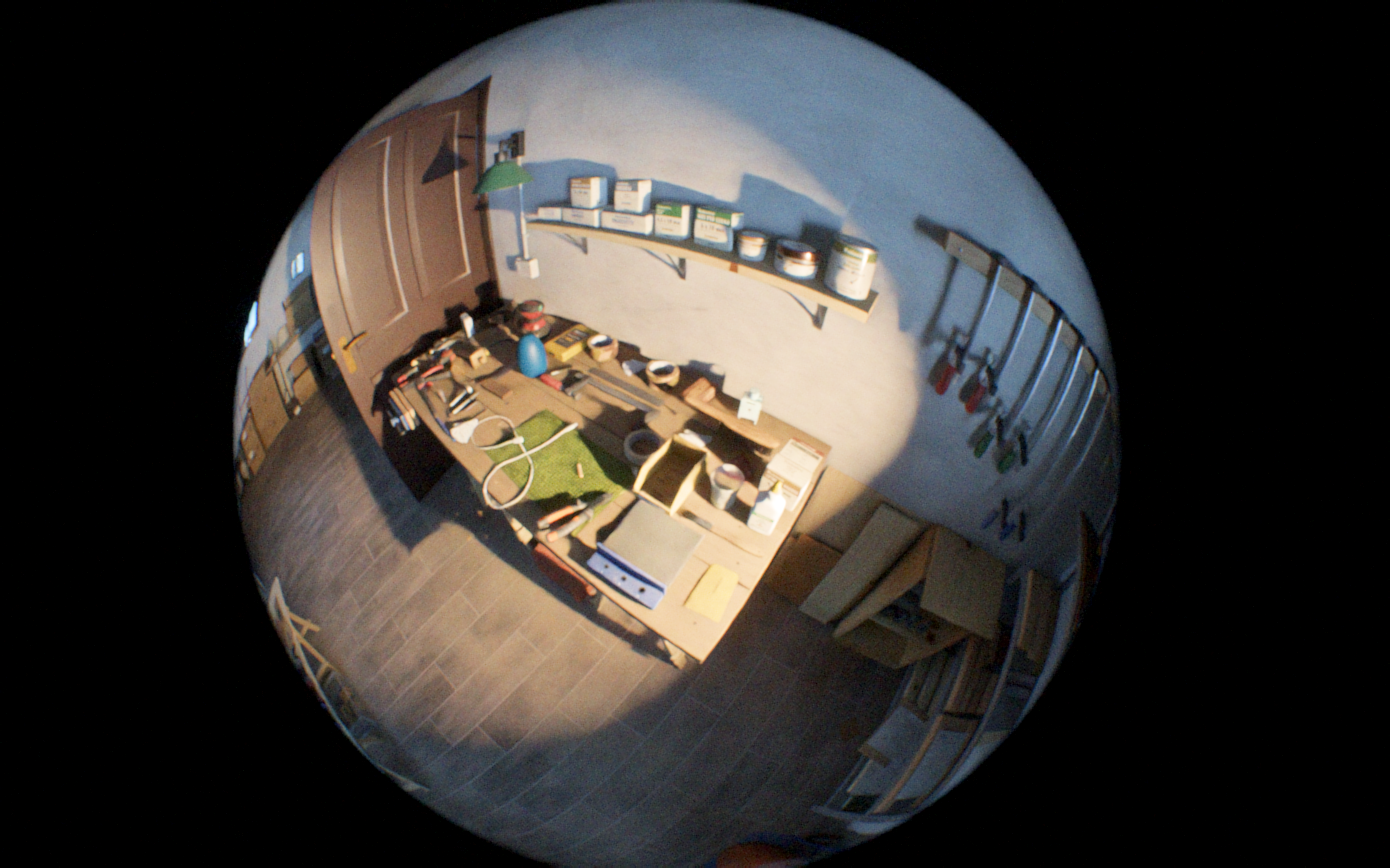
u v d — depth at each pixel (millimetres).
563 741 1006
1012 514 639
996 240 432
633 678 1233
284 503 1432
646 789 882
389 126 487
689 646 645
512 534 1638
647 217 821
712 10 280
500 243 1435
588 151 890
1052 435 534
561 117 826
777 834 646
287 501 1457
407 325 1287
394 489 1730
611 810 783
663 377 1120
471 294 1581
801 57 378
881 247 646
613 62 587
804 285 681
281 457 1720
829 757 948
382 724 750
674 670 1266
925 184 477
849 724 1050
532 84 737
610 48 535
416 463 1612
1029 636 480
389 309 1153
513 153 995
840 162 568
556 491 877
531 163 1031
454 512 1684
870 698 1126
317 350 2288
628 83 645
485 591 1421
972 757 259
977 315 578
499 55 577
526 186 1124
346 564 1331
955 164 381
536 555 1408
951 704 640
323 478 1688
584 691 1175
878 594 1117
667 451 940
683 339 1177
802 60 386
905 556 1065
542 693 1144
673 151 766
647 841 651
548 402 1099
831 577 1260
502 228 1361
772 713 1131
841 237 622
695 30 402
